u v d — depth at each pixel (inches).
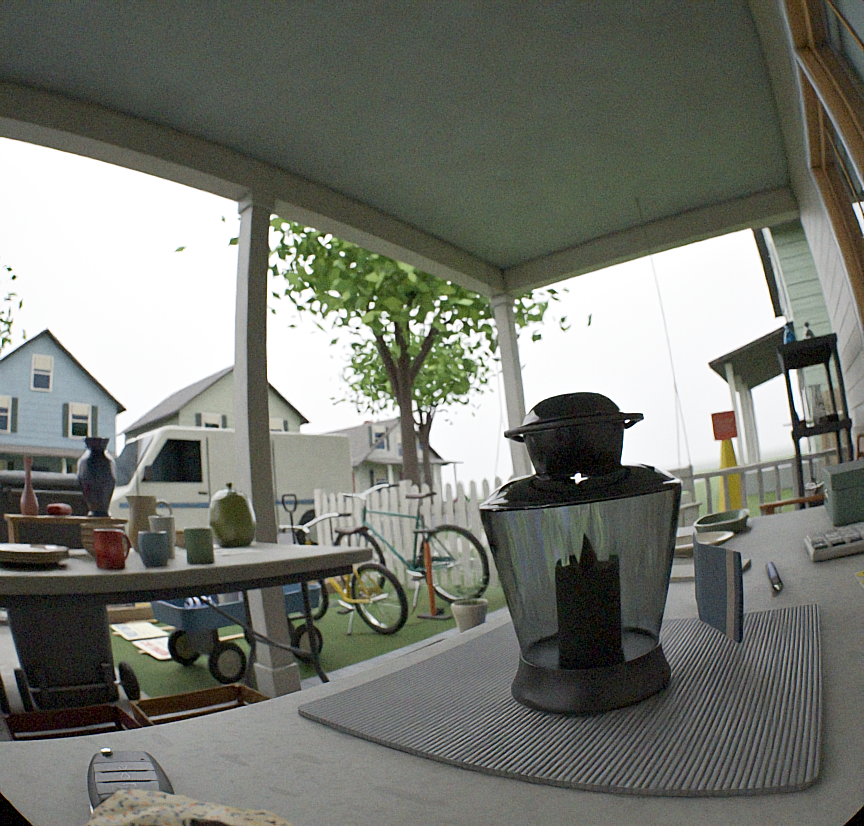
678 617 17.90
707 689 10.33
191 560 50.46
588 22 66.48
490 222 136.66
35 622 60.09
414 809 7.43
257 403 90.27
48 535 65.99
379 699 13.23
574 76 80.49
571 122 94.56
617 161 108.58
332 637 125.81
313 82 77.78
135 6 49.95
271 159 98.36
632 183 118.08
